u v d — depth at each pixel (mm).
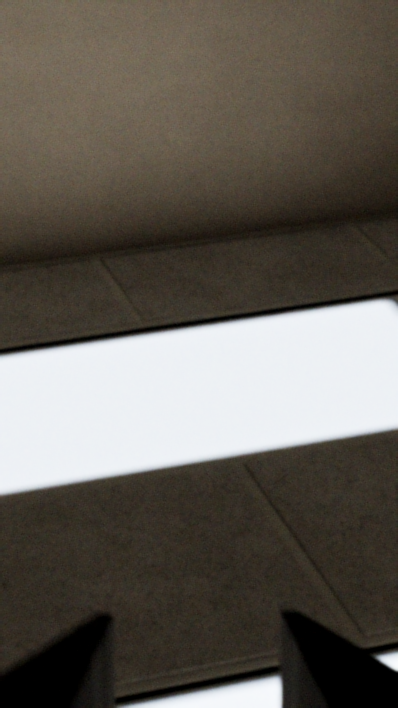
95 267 4554
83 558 3471
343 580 3405
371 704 167
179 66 4490
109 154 4527
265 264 4551
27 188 4500
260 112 4598
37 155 4474
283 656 192
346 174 4734
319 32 4560
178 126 4550
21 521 3580
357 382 4067
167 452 3820
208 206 4658
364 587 3385
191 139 4574
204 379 4083
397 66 4657
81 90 4442
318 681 173
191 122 4556
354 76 4634
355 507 3614
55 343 4235
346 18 4566
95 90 4452
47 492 3678
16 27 4336
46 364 4147
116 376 4098
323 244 4648
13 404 3995
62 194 4532
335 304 4392
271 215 4719
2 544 3513
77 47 4397
